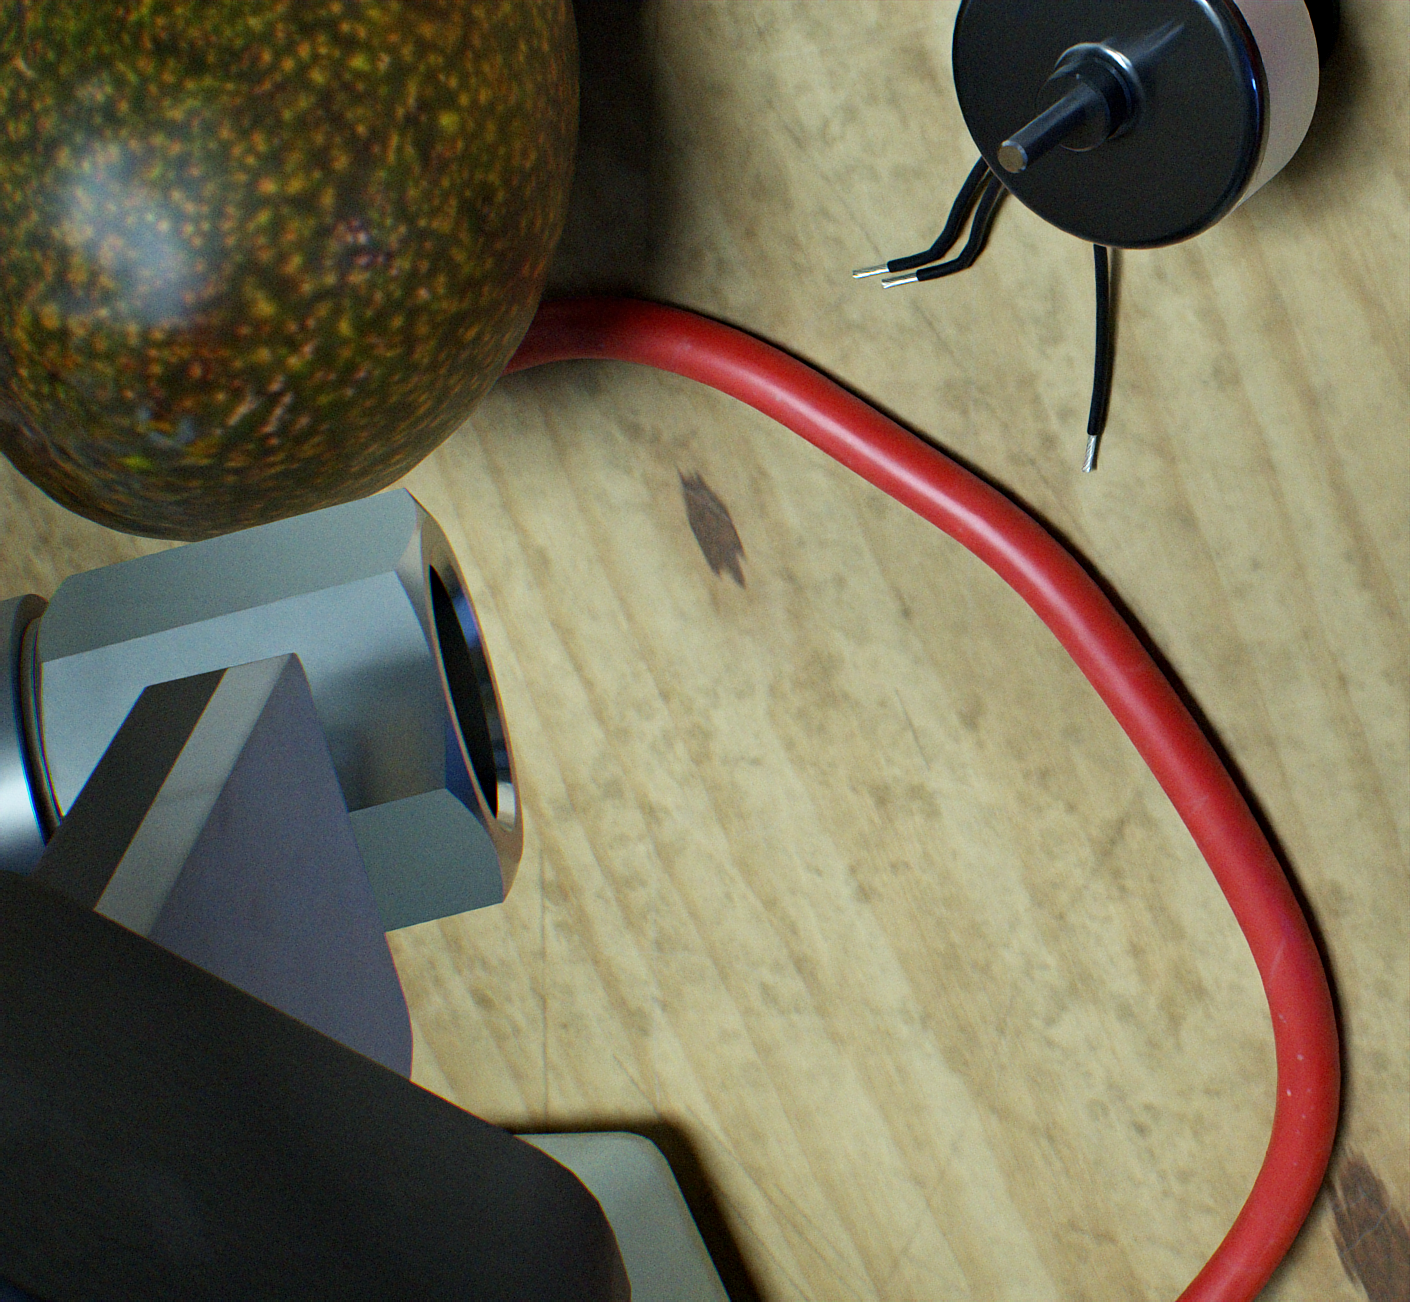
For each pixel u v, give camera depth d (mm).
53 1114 111
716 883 502
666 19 447
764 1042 511
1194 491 442
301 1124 119
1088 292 437
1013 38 392
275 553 207
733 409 467
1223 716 454
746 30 442
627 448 477
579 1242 124
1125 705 450
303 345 394
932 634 468
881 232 446
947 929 488
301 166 390
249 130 389
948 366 450
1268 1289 490
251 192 388
